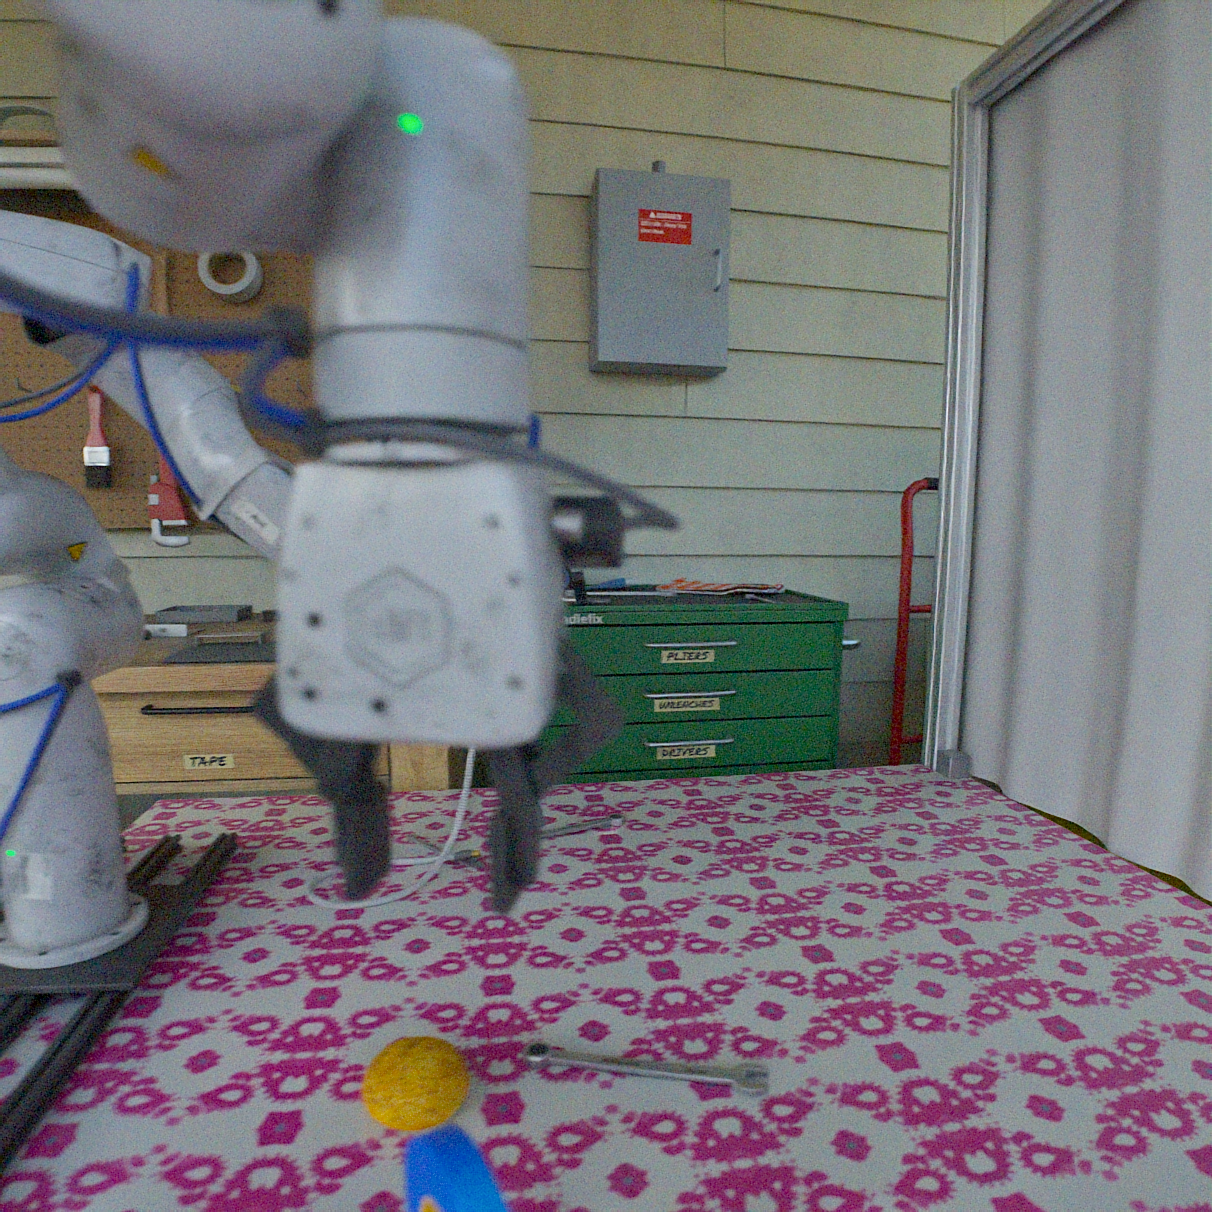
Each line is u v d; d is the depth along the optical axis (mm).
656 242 1639
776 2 1715
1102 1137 464
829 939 717
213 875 811
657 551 1849
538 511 261
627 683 1376
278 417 243
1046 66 969
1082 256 943
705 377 1817
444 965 669
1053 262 982
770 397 1848
